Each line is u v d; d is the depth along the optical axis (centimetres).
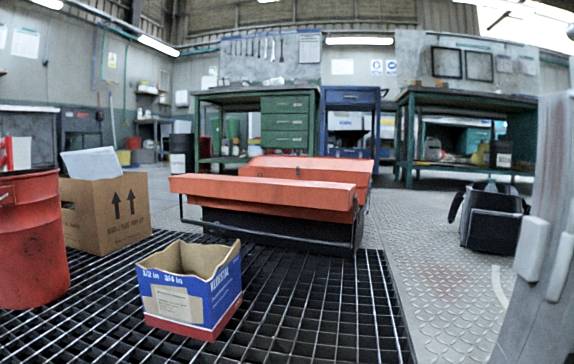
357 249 93.0
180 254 60.8
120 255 81.0
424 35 248.2
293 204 71.8
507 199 78.9
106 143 433.5
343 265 81.5
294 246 91.6
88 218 77.6
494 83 238.1
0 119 201.3
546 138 20.6
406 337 46.5
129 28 436.6
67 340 41.9
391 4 492.8
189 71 590.4
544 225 19.6
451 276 69.0
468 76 244.5
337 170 118.6
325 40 503.6
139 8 457.8
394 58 489.6
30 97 280.7
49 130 265.8
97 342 41.4
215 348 46.5
